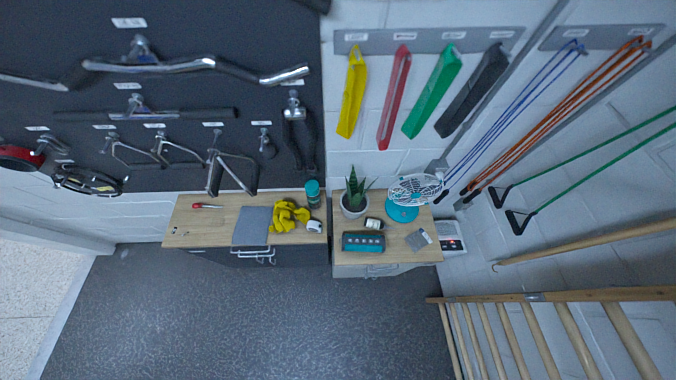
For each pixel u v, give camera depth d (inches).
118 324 63.72
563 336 32.77
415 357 60.00
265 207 42.56
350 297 67.05
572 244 29.31
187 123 26.79
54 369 58.82
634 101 24.50
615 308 23.31
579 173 30.05
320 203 41.83
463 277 56.72
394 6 17.38
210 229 40.71
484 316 43.33
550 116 27.06
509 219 39.19
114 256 72.93
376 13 17.80
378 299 66.78
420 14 17.93
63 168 32.68
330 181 41.97
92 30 17.62
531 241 37.42
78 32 17.71
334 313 65.02
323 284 68.80
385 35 18.72
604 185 27.39
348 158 35.53
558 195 31.08
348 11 17.61
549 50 20.35
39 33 17.68
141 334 62.56
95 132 27.61
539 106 27.24
